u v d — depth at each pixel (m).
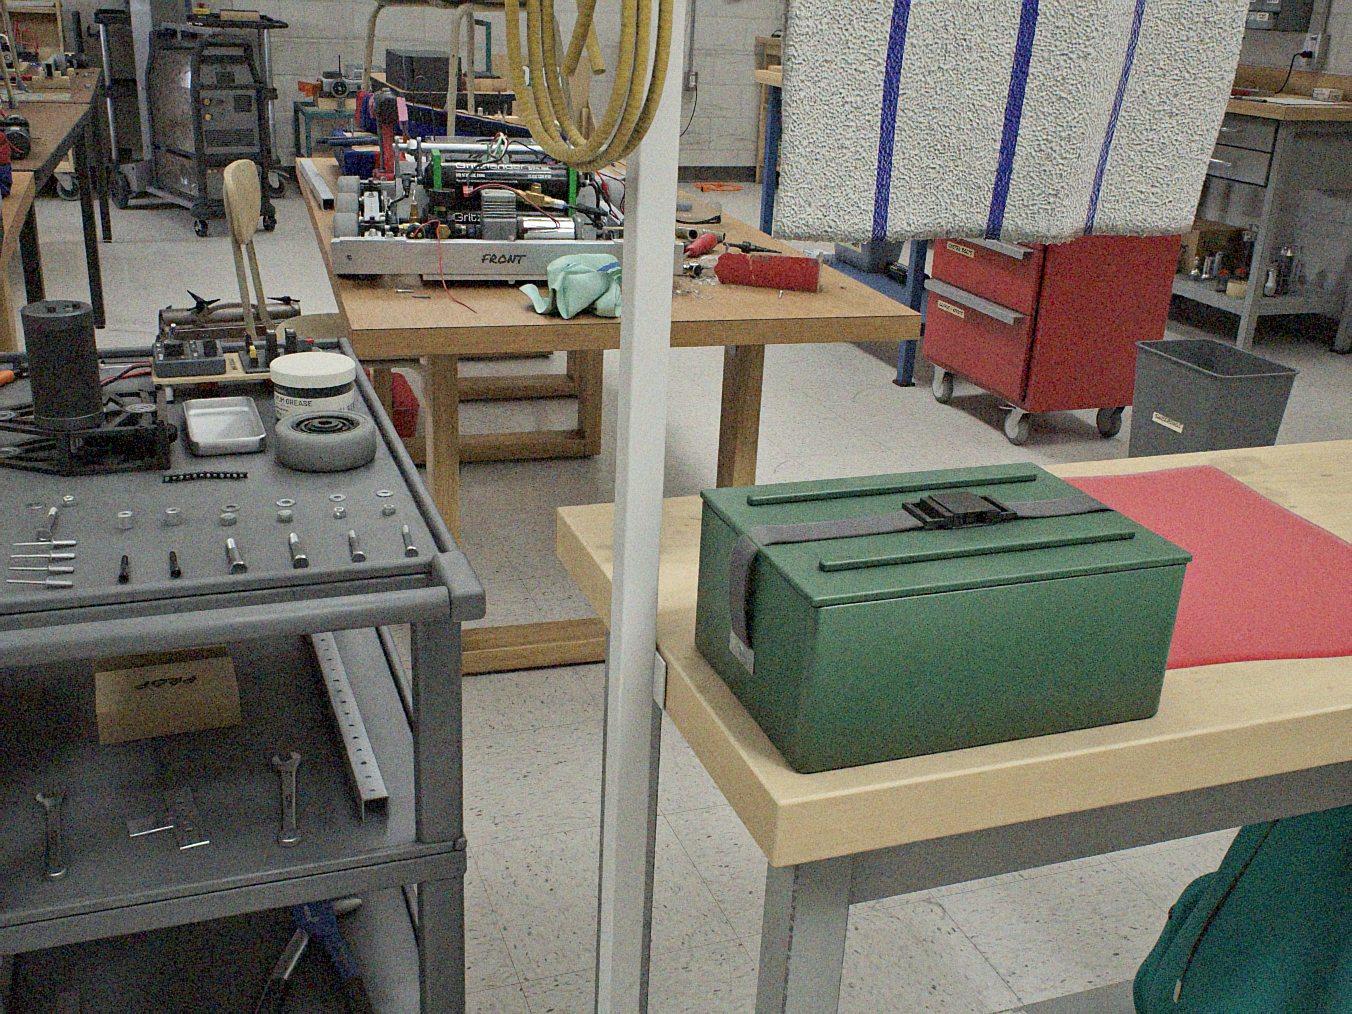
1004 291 3.843
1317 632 0.975
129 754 1.394
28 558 1.147
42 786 1.334
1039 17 0.824
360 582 1.139
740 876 1.988
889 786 0.766
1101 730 0.832
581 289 2.012
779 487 0.883
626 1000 1.014
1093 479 1.262
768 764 0.778
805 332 2.119
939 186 0.850
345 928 1.583
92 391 1.325
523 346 1.995
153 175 6.662
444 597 1.079
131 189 6.879
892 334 2.164
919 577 0.759
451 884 1.281
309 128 7.203
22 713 1.459
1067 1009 1.470
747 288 2.291
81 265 5.614
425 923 1.289
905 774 0.775
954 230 0.867
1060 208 0.869
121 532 1.207
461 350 1.970
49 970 1.495
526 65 8.089
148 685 1.451
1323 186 4.923
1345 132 4.870
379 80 5.943
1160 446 3.454
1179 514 1.186
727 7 8.412
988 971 1.820
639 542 0.879
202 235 6.300
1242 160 4.926
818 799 0.751
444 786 1.241
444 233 2.201
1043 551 0.802
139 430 1.336
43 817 1.287
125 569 1.123
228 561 1.160
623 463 0.865
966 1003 1.761
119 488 1.306
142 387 1.612
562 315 2.023
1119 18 0.836
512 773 2.215
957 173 0.850
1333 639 0.965
